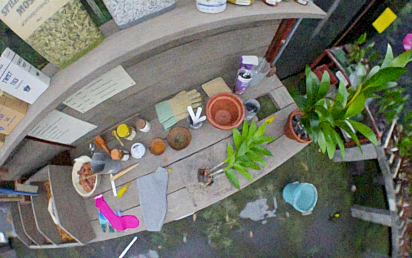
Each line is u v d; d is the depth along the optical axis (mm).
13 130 138
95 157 485
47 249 776
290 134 562
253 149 574
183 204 526
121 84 433
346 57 913
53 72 187
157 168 573
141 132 624
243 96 691
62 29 121
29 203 343
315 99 336
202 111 661
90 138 607
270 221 1197
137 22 212
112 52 191
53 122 349
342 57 951
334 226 1104
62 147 513
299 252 1037
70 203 403
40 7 66
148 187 541
